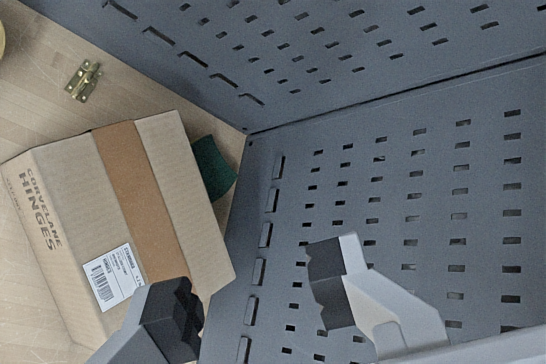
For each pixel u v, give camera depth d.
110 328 0.430
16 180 0.447
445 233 0.440
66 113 0.537
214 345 0.617
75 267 0.418
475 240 0.416
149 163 0.477
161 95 0.636
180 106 0.658
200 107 0.679
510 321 0.370
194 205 0.514
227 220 0.700
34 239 0.473
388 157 0.521
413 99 0.526
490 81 0.463
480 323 0.387
